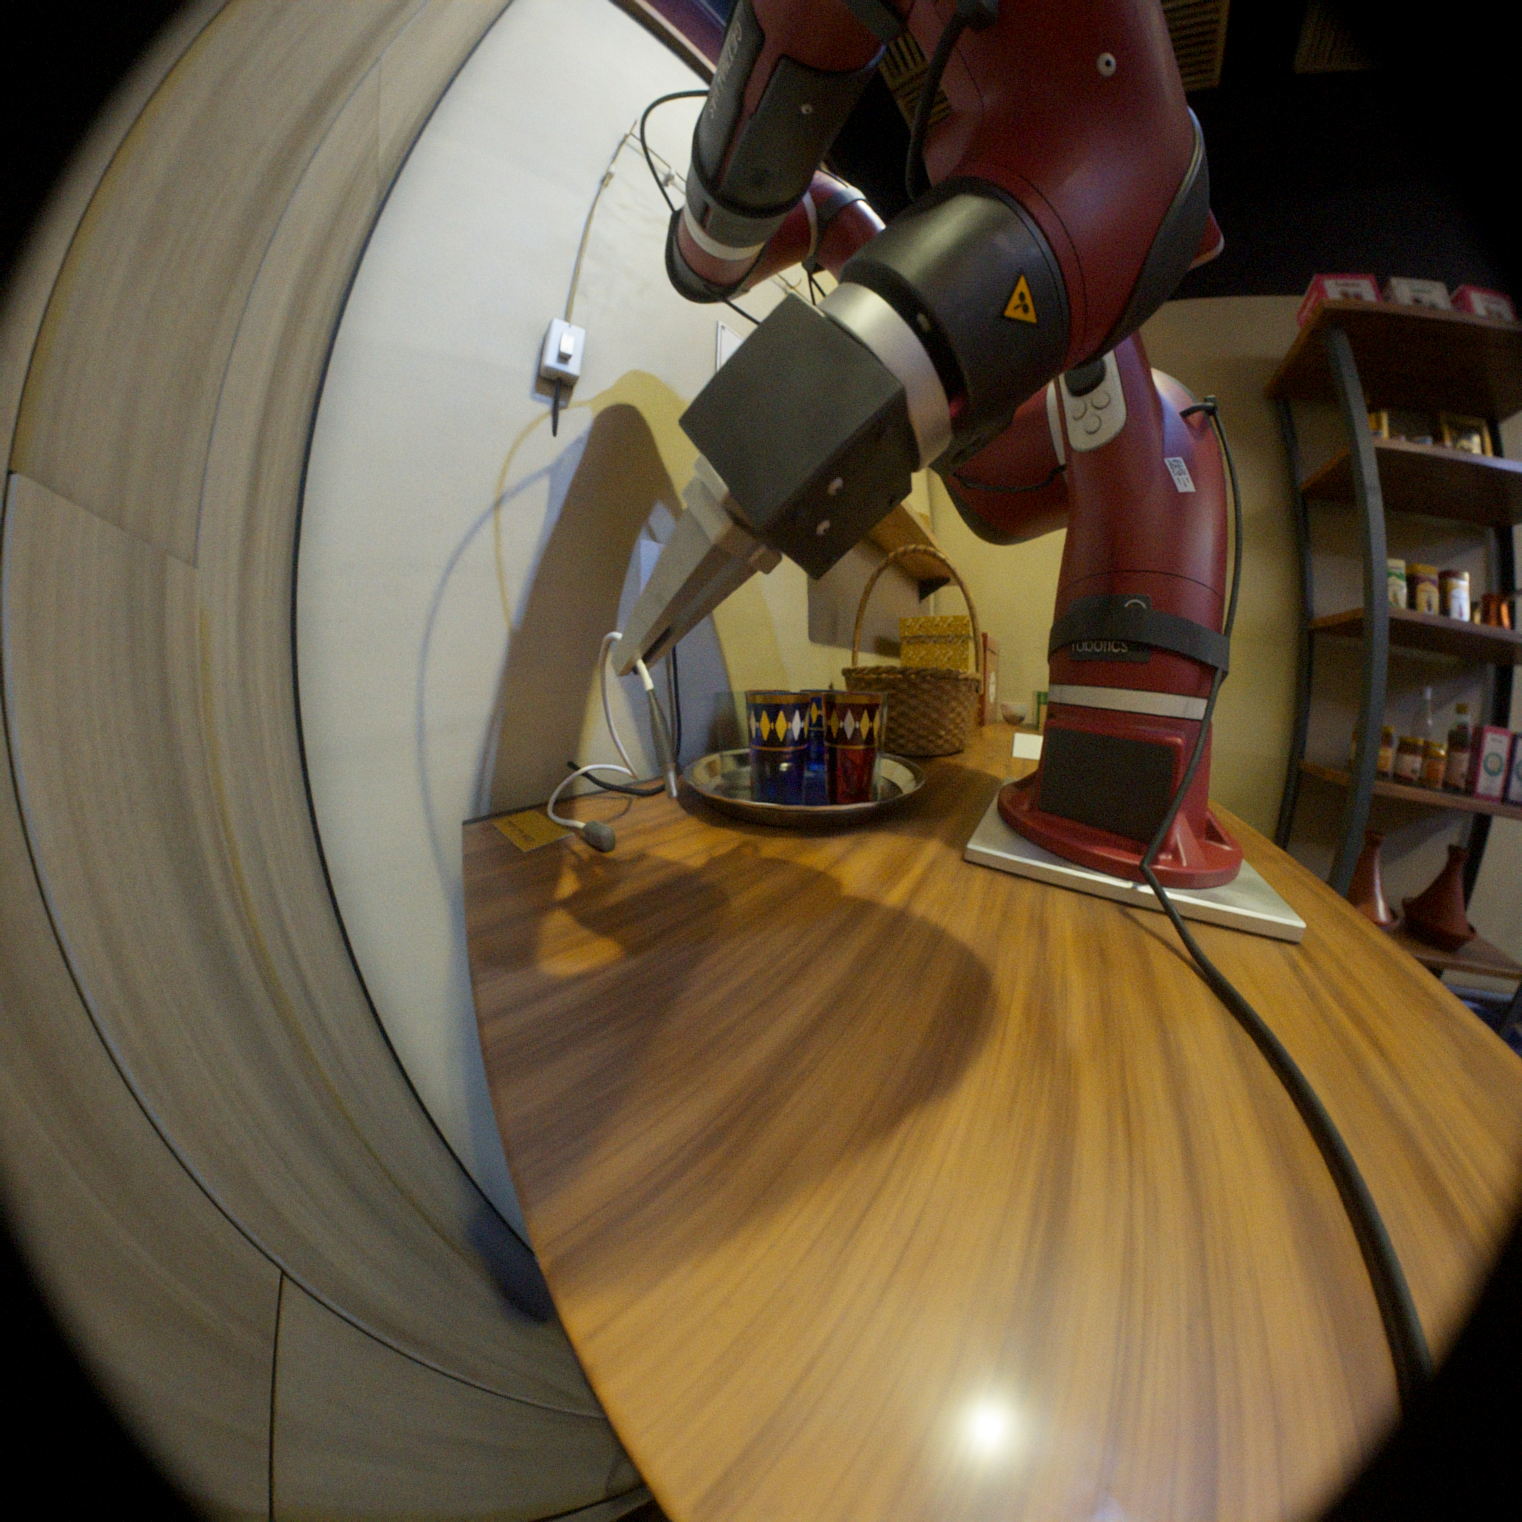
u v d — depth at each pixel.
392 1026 0.211
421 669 0.240
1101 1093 0.056
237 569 0.070
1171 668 0.126
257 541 0.085
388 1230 0.077
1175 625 0.120
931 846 0.231
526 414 0.266
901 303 0.071
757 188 0.115
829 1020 0.106
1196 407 0.089
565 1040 0.092
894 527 0.749
